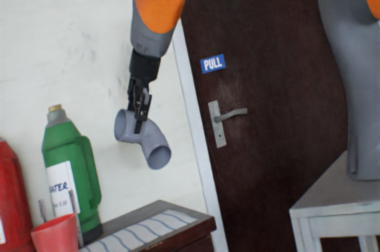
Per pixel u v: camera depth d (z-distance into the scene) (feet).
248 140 5.117
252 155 5.125
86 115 4.289
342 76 2.970
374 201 2.328
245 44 5.209
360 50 2.806
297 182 5.388
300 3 5.646
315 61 5.679
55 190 3.554
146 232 3.250
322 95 5.686
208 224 3.060
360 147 2.798
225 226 4.888
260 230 5.090
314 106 5.610
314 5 5.751
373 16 2.757
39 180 4.046
